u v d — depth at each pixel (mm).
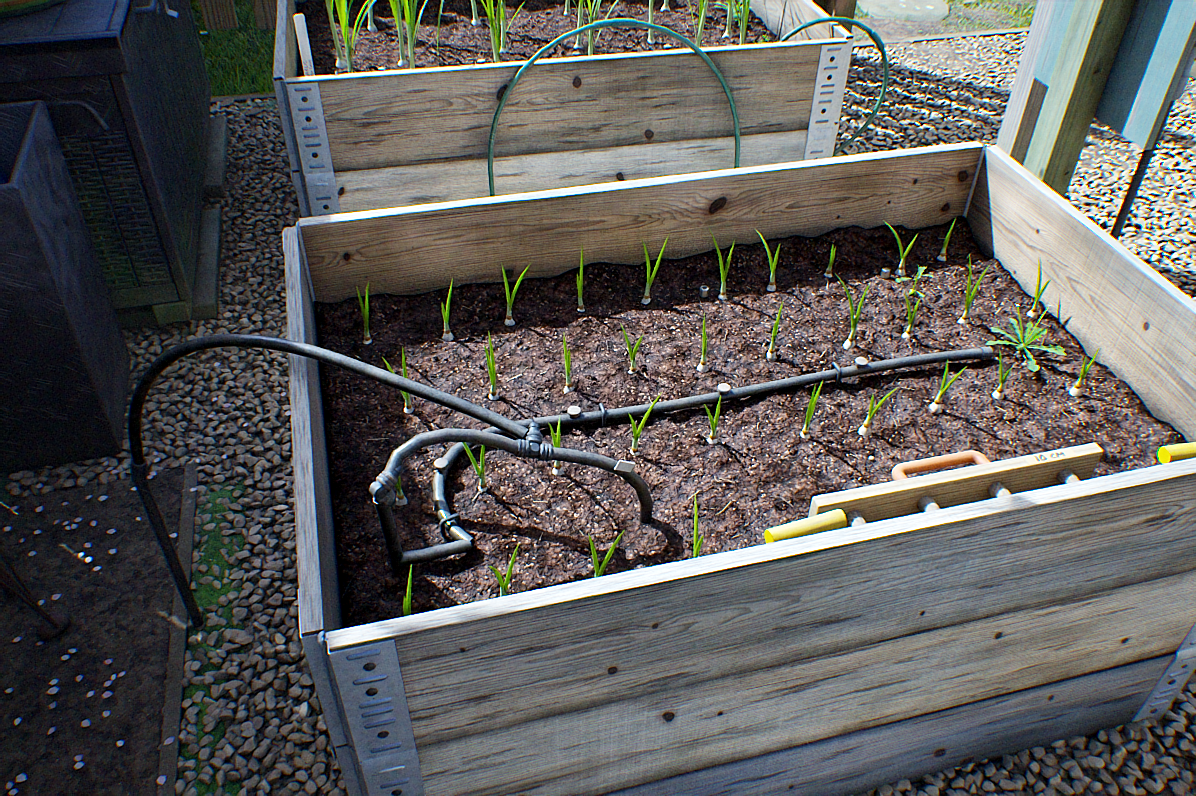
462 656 949
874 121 3103
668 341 1529
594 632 980
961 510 1035
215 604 1626
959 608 1139
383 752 1015
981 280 1535
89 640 1569
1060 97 1996
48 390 1757
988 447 1364
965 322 1577
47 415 1790
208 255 2366
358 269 1535
